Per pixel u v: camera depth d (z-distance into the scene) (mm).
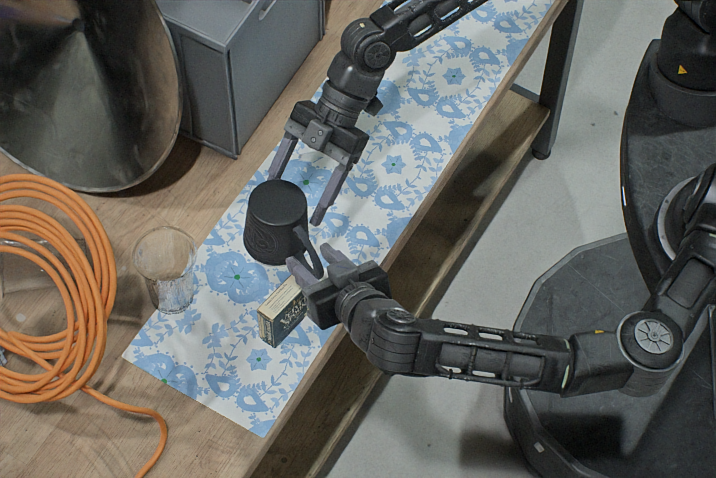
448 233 3445
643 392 2193
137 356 2552
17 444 2478
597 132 3826
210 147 2733
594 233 3689
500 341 2128
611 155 3794
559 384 2141
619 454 3152
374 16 2353
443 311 3588
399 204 2693
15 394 2390
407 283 3385
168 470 2459
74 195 2317
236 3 2884
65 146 2678
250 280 2620
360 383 3271
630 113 2663
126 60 2547
